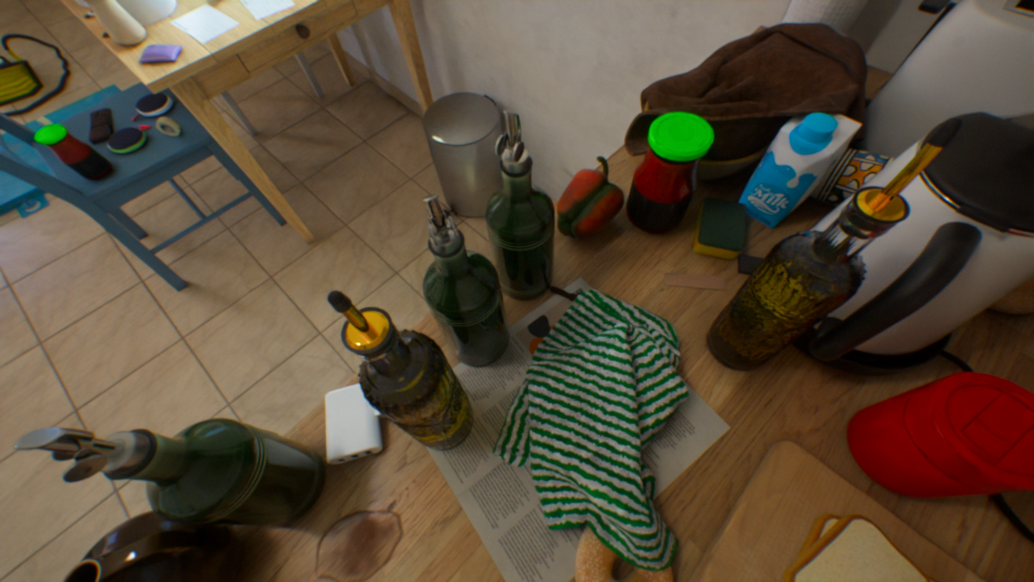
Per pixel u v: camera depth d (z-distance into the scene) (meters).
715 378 0.493
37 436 0.245
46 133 1.219
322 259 1.711
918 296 0.325
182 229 1.825
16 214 1.913
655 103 0.606
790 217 0.593
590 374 0.461
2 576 1.264
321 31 1.312
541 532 0.431
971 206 0.326
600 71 1.124
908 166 0.272
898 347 0.448
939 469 0.361
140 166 1.353
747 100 0.598
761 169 0.543
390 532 0.439
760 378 0.490
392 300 1.602
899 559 0.371
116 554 0.341
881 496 0.431
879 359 0.475
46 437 0.246
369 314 0.276
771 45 0.609
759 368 0.496
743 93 0.590
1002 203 0.323
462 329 0.421
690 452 0.457
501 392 0.499
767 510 0.414
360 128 2.067
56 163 1.378
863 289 0.418
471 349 0.465
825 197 0.572
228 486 0.336
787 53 0.597
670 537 0.415
